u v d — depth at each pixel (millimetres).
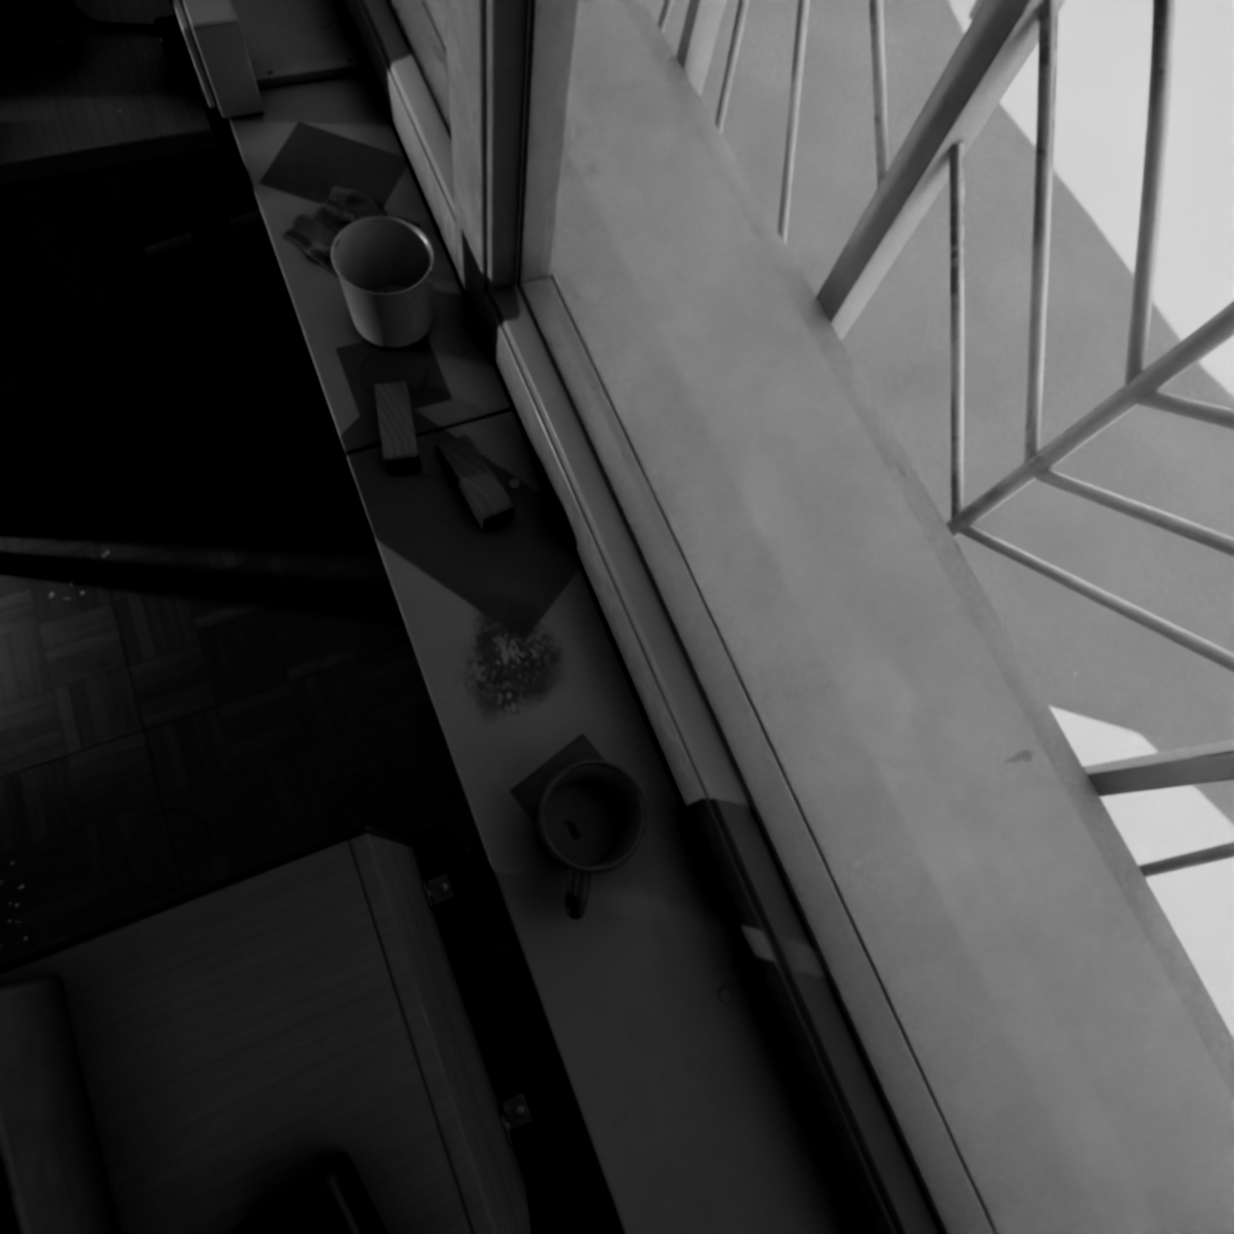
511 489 707
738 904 585
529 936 587
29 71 787
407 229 690
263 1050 352
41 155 755
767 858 555
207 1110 341
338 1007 362
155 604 1340
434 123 739
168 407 1282
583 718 648
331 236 763
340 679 1344
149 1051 345
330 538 1424
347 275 706
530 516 701
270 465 1455
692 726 584
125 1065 342
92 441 1285
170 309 1533
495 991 598
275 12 861
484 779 620
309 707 1321
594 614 679
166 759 1261
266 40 845
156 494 1405
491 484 681
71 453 1292
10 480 1294
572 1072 561
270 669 1332
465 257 720
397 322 700
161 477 1417
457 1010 515
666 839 625
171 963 358
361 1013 362
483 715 637
